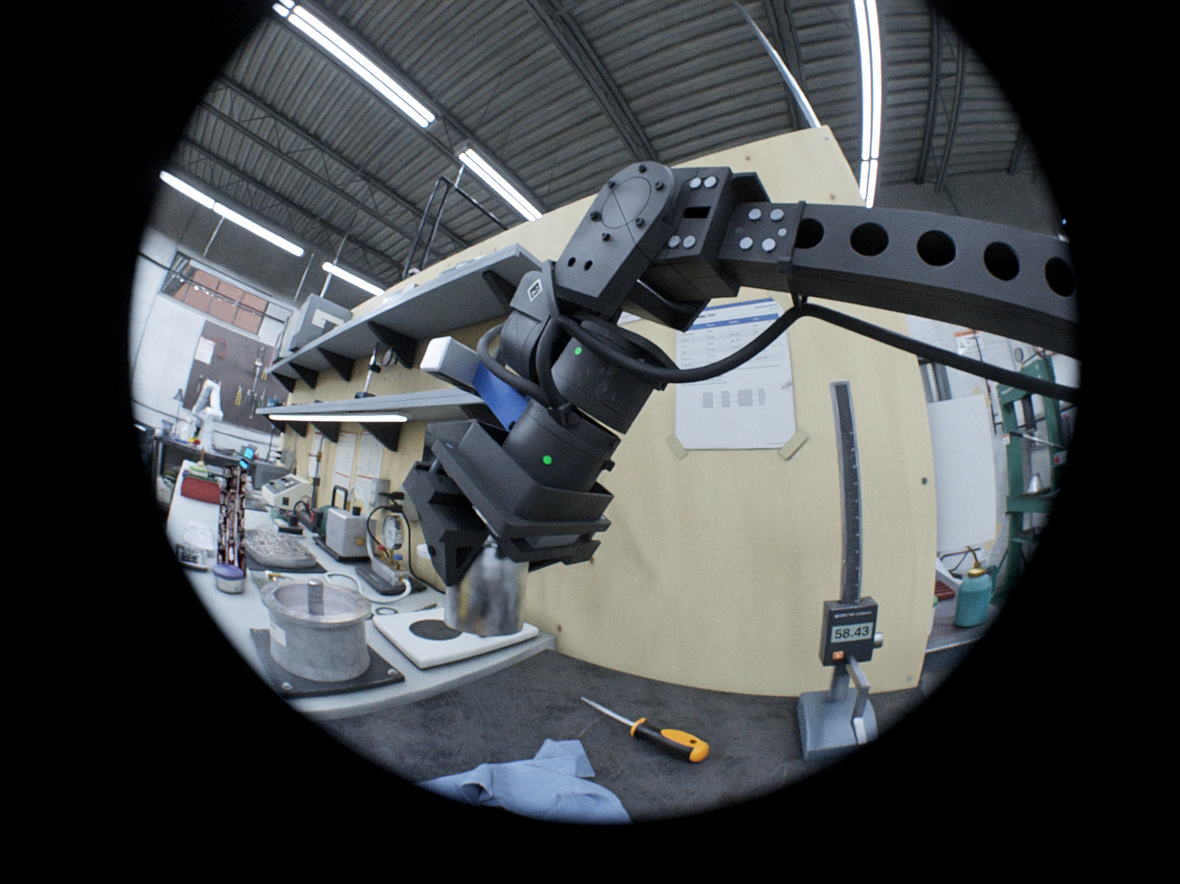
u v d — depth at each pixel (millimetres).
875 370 499
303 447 1622
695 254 151
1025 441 1669
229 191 2987
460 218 3993
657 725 294
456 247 4612
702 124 2716
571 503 173
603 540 638
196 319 2707
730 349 641
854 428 360
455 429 625
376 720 219
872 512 433
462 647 462
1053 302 61
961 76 1326
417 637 460
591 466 180
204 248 2785
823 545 454
